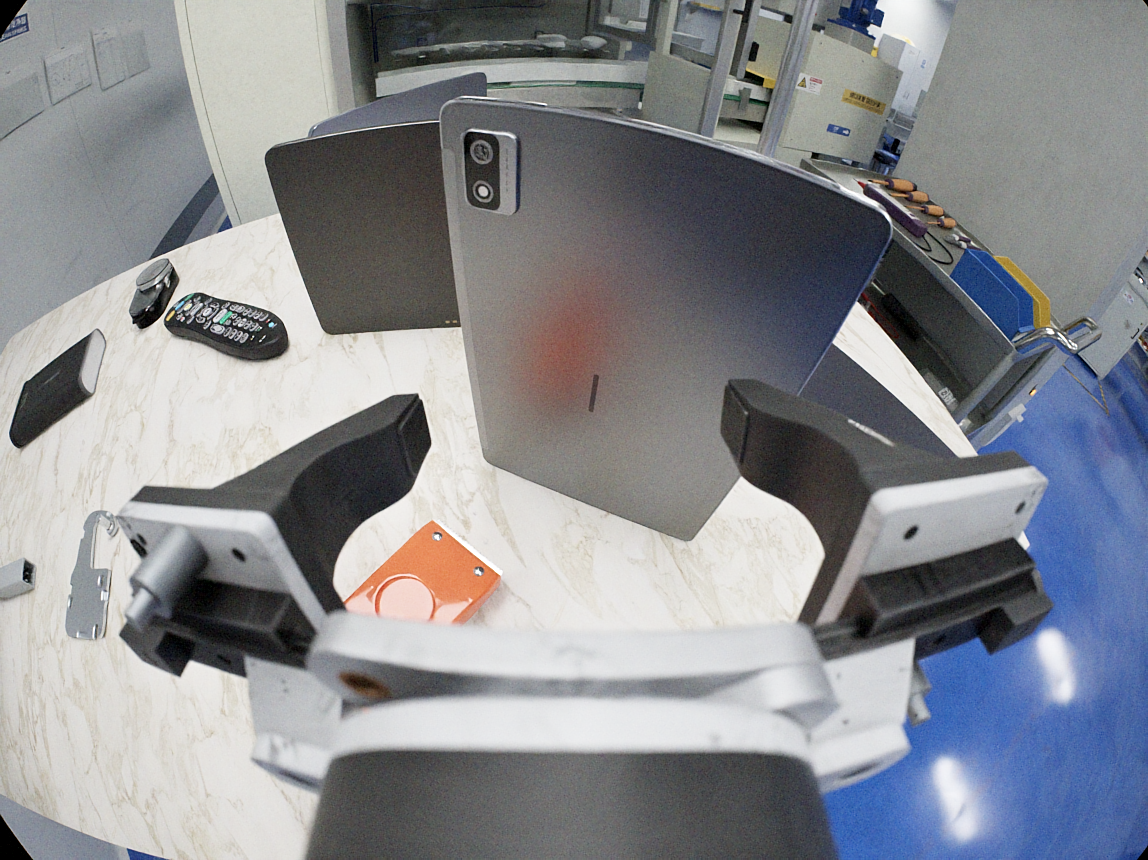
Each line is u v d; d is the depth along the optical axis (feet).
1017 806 1.960
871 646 0.167
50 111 1.468
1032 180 1.907
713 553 0.955
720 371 0.573
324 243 0.993
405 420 0.362
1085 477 4.814
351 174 0.859
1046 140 1.627
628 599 0.880
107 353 1.132
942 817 2.143
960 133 2.356
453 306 1.238
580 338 0.626
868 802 2.385
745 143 3.648
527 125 0.408
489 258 0.573
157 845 0.342
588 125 0.389
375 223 0.980
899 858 1.975
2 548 0.572
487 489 1.001
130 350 1.151
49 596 0.581
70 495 0.778
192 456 0.945
